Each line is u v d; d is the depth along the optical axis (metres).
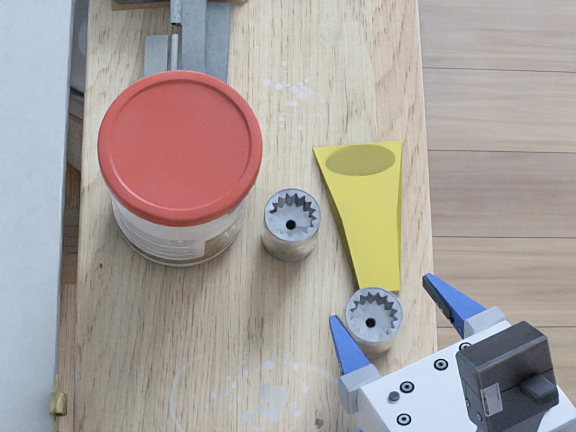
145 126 1.107
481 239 2.075
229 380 1.159
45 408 1.147
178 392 1.154
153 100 1.115
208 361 1.164
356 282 1.191
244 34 1.271
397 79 1.263
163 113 1.111
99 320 1.172
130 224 1.139
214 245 1.165
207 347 1.168
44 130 1.233
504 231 2.081
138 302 1.179
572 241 2.081
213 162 1.099
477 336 0.835
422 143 1.242
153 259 1.184
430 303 1.190
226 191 1.091
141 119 1.109
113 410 1.146
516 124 2.144
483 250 2.069
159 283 1.186
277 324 1.178
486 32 2.197
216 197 1.088
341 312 1.184
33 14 1.273
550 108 2.156
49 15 1.273
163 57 1.238
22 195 1.211
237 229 1.184
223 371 1.162
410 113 1.251
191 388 1.156
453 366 0.823
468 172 2.112
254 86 1.254
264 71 1.259
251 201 1.215
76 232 1.239
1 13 1.272
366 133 1.243
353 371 0.837
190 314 1.178
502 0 2.219
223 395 1.155
